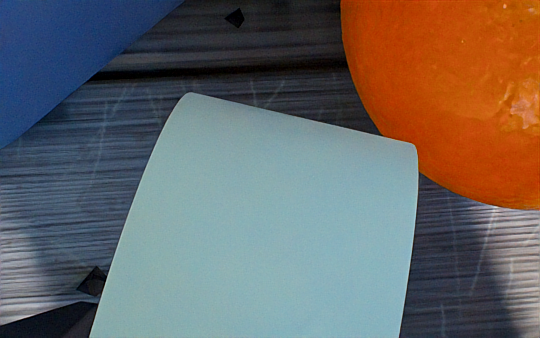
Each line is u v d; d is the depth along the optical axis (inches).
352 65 8.39
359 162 3.36
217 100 3.68
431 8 7.34
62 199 9.44
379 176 3.30
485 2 7.11
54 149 9.59
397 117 8.02
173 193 3.09
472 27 7.19
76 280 9.20
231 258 2.98
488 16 7.12
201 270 2.95
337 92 9.99
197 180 3.14
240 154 3.27
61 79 9.07
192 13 10.15
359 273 3.00
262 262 2.98
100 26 8.89
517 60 7.14
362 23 7.97
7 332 3.38
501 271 9.51
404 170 3.37
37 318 3.57
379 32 7.77
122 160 9.60
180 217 3.04
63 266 9.23
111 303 2.89
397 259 3.04
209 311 2.90
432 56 7.44
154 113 9.78
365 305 2.94
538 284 9.49
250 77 9.99
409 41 7.54
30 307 9.09
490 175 7.88
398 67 7.70
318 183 3.22
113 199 9.47
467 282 9.45
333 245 3.04
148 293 2.91
